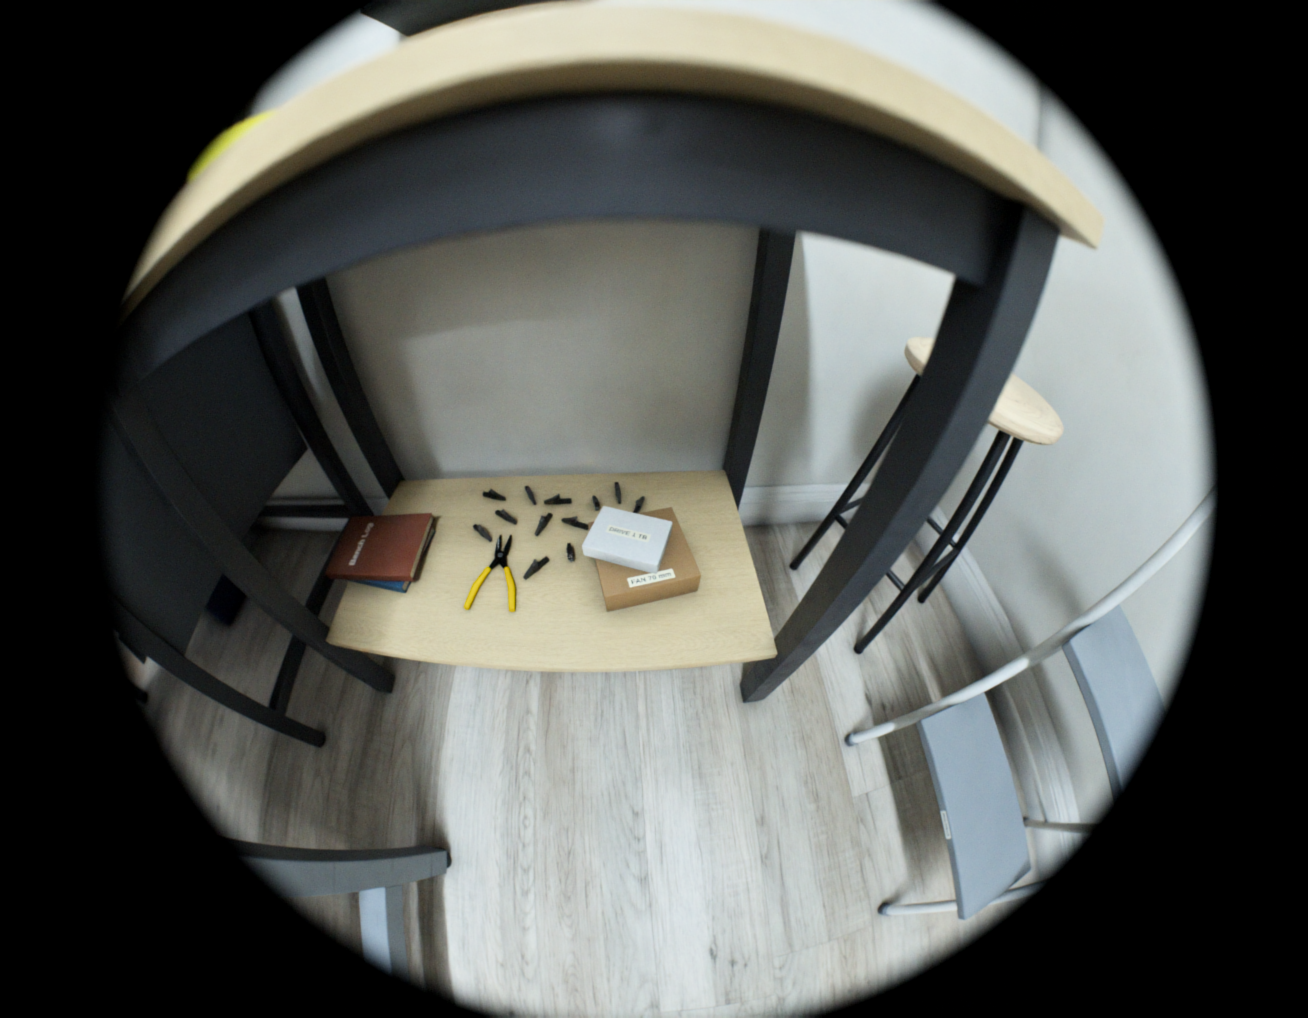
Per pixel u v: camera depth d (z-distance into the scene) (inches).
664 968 9.60
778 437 32.34
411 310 21.57
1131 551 11.10
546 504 28.10
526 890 13.85
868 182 4.41
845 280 22.33
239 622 24.29
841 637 29.54
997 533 25.84
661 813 19.22
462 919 10.88
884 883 12.65
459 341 23.91
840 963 7.96
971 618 27.73
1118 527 12.53
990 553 26.60
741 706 25.43
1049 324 17.40
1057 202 2.76
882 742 21.80
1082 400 15.56
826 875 14.35
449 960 7.59
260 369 17.32
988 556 26.84
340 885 5.47
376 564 21.18
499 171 4.19
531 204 4.68
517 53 2.17
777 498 37.35
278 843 9.49
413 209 4.32
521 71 2.45
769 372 24.13
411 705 23.37
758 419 26.85
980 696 15.58
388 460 27.79
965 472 30.36
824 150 4.10
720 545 25.51
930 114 2.50
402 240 4.66
